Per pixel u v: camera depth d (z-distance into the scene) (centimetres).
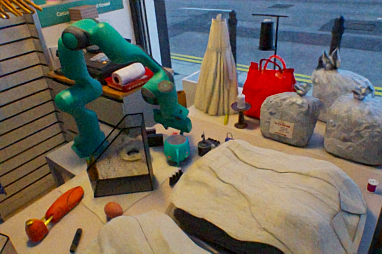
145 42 289.6
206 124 172.7
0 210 232.3
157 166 142.1
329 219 92.6
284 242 86.1
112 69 188.9
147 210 118.4
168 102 132.7
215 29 167.9
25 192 245.2
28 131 234.4
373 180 117.4
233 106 169.7
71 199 121.4
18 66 216.5
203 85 184.8
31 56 221.9
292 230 87.0
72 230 112.5
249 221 93.6
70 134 242.0
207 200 103.8
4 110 216.5
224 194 102.4
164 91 129.2
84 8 214.0
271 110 151.4
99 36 126.5
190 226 108.0
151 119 202.8
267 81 165.7
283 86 161.6
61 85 214.5
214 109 184.5
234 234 91.7
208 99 184.4
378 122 124.8
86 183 135.1
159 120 150.7
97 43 128.7
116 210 112.8
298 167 109.0
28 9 175.4
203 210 101.0
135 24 271.1
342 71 161.0
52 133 251.0
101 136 163.9
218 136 160.9
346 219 94.9
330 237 89.3
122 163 146.1
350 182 103.8
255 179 105.7
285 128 150.2
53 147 256.7
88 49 202.5
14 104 220.9
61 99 141.4
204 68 182.0
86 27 127.8
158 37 303.2
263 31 180.1
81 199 126.2
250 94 173.9
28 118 231.8
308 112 141.1
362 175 126.8
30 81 227.4
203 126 171.1
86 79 145.7
